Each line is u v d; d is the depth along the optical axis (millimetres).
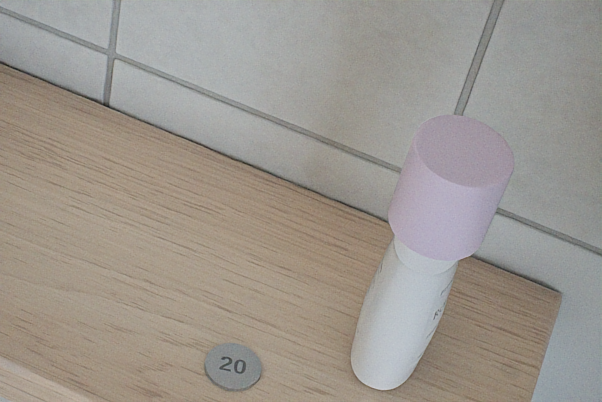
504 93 490
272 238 528
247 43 521
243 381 469
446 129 422
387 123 519
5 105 555
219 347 478
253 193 545
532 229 526
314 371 481
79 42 556
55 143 544
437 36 485
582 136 489
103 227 514
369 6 488
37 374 456
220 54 529
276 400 468
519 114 493
